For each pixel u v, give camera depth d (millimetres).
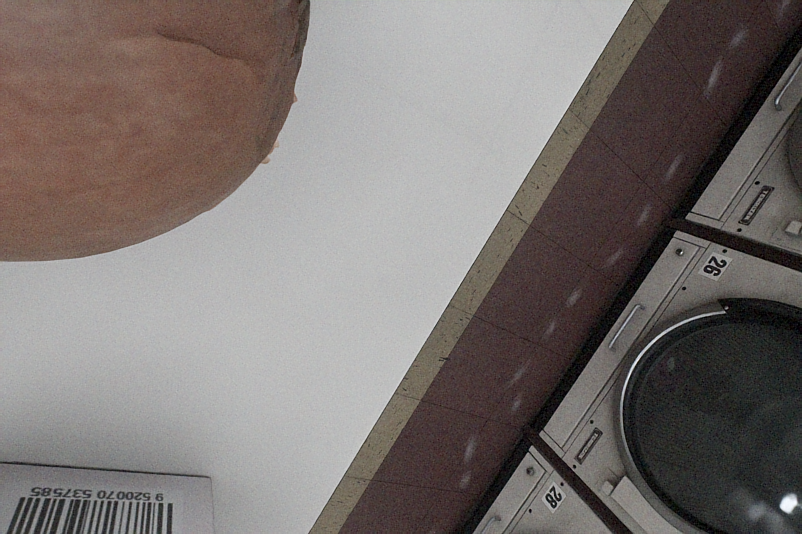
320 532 1404
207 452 137
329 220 125
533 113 139
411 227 136
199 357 124
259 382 135
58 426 116
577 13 132
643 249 1531
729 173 1386
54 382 111
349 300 137
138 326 114
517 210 1243
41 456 117
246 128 53
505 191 146
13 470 112
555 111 142
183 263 113
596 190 1337
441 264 146
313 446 153
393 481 1454
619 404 1344
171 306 116
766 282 1209
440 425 1445
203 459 137
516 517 1519
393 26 112
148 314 114
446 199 138
